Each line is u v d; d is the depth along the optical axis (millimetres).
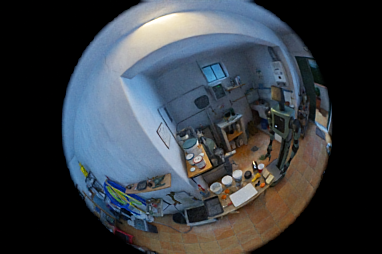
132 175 750
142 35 342
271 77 1449
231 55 1853
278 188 761
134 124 610
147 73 1172
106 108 494
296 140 437
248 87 2229
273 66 1041
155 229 691
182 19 340
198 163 953
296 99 941
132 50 390
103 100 457
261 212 584
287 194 470
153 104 1145
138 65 516
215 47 1246
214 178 1782
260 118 2524
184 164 1166
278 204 462
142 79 1031
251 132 2487
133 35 297
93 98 388
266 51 996
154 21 275
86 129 425
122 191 708
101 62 267
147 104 921
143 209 1103
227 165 1133
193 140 1288
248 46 1315
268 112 786
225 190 816
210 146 1912
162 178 705
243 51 1719
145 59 499
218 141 2561
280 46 492
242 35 490
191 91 2034
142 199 855
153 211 668
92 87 333
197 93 2071
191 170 1036
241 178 879
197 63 1813
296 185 419
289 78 863
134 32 277
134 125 612
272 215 345
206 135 2432
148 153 702
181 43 524
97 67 262
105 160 624
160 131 946
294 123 407
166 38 428
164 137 977
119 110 544
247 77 2126
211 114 2283
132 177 759
